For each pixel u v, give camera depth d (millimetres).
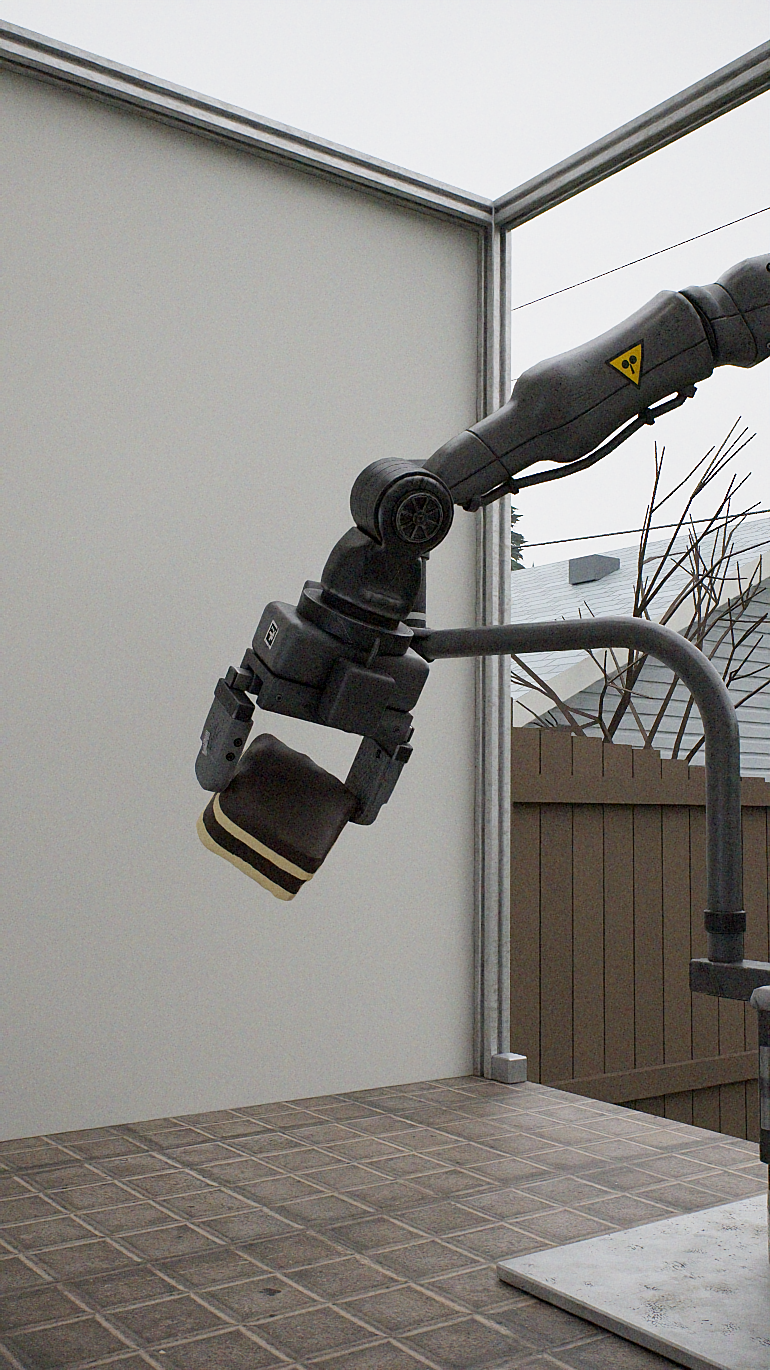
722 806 968
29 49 1186
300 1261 842
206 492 1295
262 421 1339
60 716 1189
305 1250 863
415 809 1418
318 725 1353
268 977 1297
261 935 1295
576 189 1422
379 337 1436
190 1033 1243
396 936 1391
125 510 1242
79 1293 782
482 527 1489
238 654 1303
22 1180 1016
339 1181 1023
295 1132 1175
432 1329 735
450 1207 960
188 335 1296
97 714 1211
